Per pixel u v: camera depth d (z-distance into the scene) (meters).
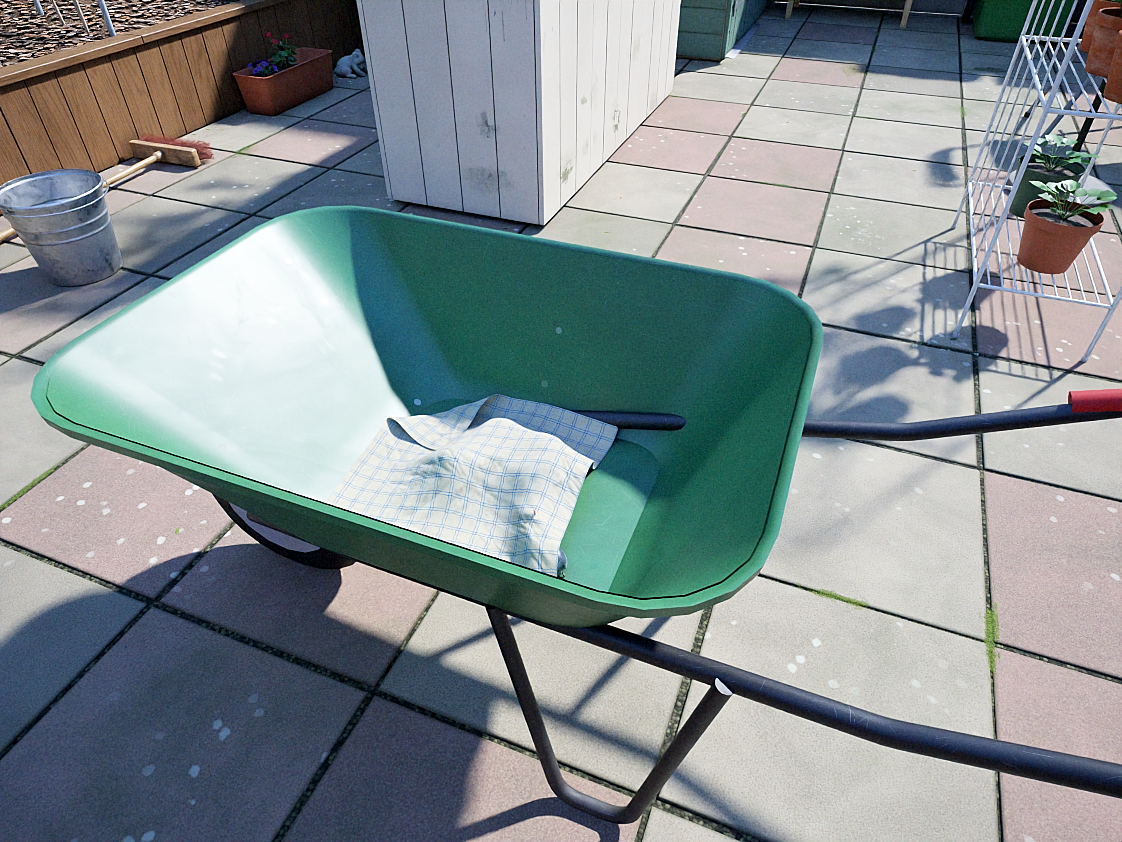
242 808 1.040
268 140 3.112
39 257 2.106
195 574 1.356
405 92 2.323
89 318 2.036
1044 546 1.400
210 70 3.214
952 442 1.628
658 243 2.369
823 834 1.010
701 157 2.943
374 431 1.125
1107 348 1.904
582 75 2.423
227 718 1.142
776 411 0.860
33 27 2.905
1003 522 1.448
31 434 1.661
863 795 1.049
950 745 0.645
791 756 1.093
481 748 1.105
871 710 1.148
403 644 1.247
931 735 0.657
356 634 1.256
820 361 1.868
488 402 1.181
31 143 2.590
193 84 3.150
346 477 1.057
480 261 1.159
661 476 1.065
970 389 1.775
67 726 1.133
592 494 1.045
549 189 2.392
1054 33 4.206
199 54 3.143
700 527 0.832
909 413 1.706
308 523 0.824
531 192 2.368
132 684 1.187
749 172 2.822
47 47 2.757
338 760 1.092
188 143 2.912
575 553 0.963
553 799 1.048
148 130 3.004
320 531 0.841
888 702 1.158
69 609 1.298
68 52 2.670
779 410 0.853
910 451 1.610
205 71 3.191
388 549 0.791
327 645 1.240
